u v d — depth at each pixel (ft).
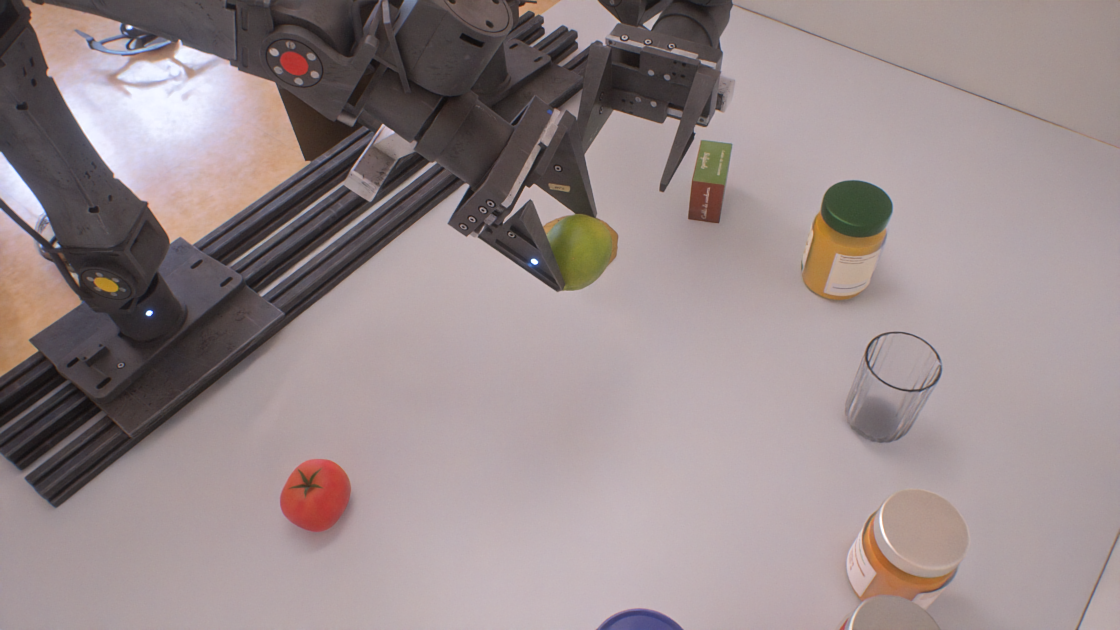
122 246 2.391
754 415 2.691
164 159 7.762
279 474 2.622
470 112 1.963
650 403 2.733
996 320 2.892
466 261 3.153
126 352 2.751
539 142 2.017
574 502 2.525
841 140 3.501
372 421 2.730
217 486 2.604
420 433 2.695
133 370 2.705
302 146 7.182
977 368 2.772
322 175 3.342
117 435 2.621
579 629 2.292
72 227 2.335
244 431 2.724
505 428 2.695
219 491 2.593
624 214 3.278
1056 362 2.776
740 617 2.296
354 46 1.960
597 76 2.337
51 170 2.179
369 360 2.883
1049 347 2.814
